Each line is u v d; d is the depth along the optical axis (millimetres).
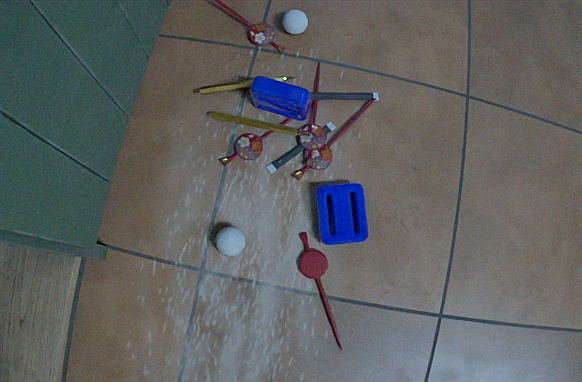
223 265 581
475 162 614
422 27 658
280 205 598
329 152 603
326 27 654
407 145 617
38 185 347
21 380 449
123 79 481
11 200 307
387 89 634
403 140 618
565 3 684
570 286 576
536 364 552
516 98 637
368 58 644
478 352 558
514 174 611
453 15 665
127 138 615
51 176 367
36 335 462
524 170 612
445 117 627
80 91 388
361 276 580
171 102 626
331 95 618
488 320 567
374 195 602
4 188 295
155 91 630
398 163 611
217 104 626
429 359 556
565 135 626
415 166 611
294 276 579
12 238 343
